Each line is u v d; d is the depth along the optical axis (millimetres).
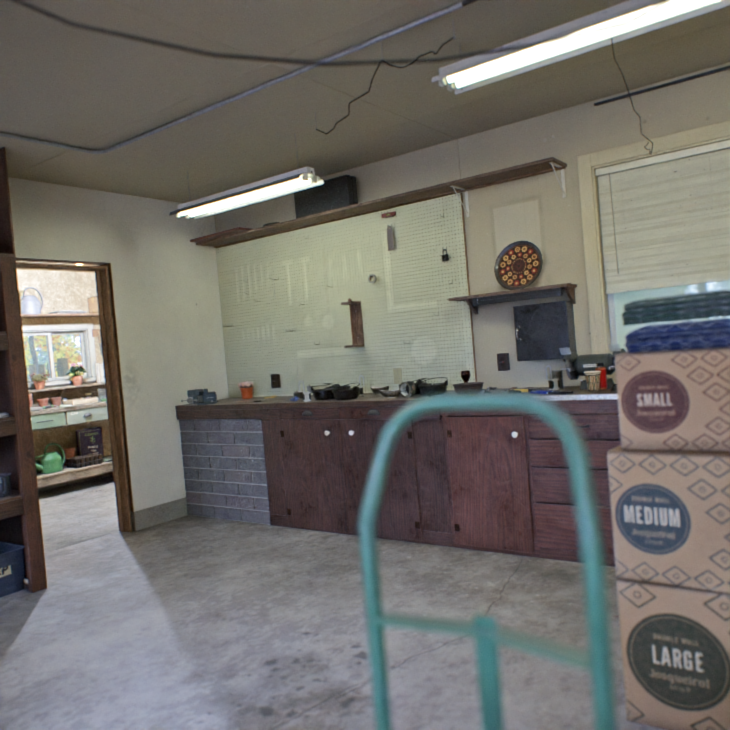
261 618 3292
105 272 5170
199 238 5718
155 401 5459
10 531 4255
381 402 4378
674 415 2087
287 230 5503
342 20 2808
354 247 5139
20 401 3965
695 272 3818
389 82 3513
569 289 4127
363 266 5102
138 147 4217
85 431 7672
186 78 3252
